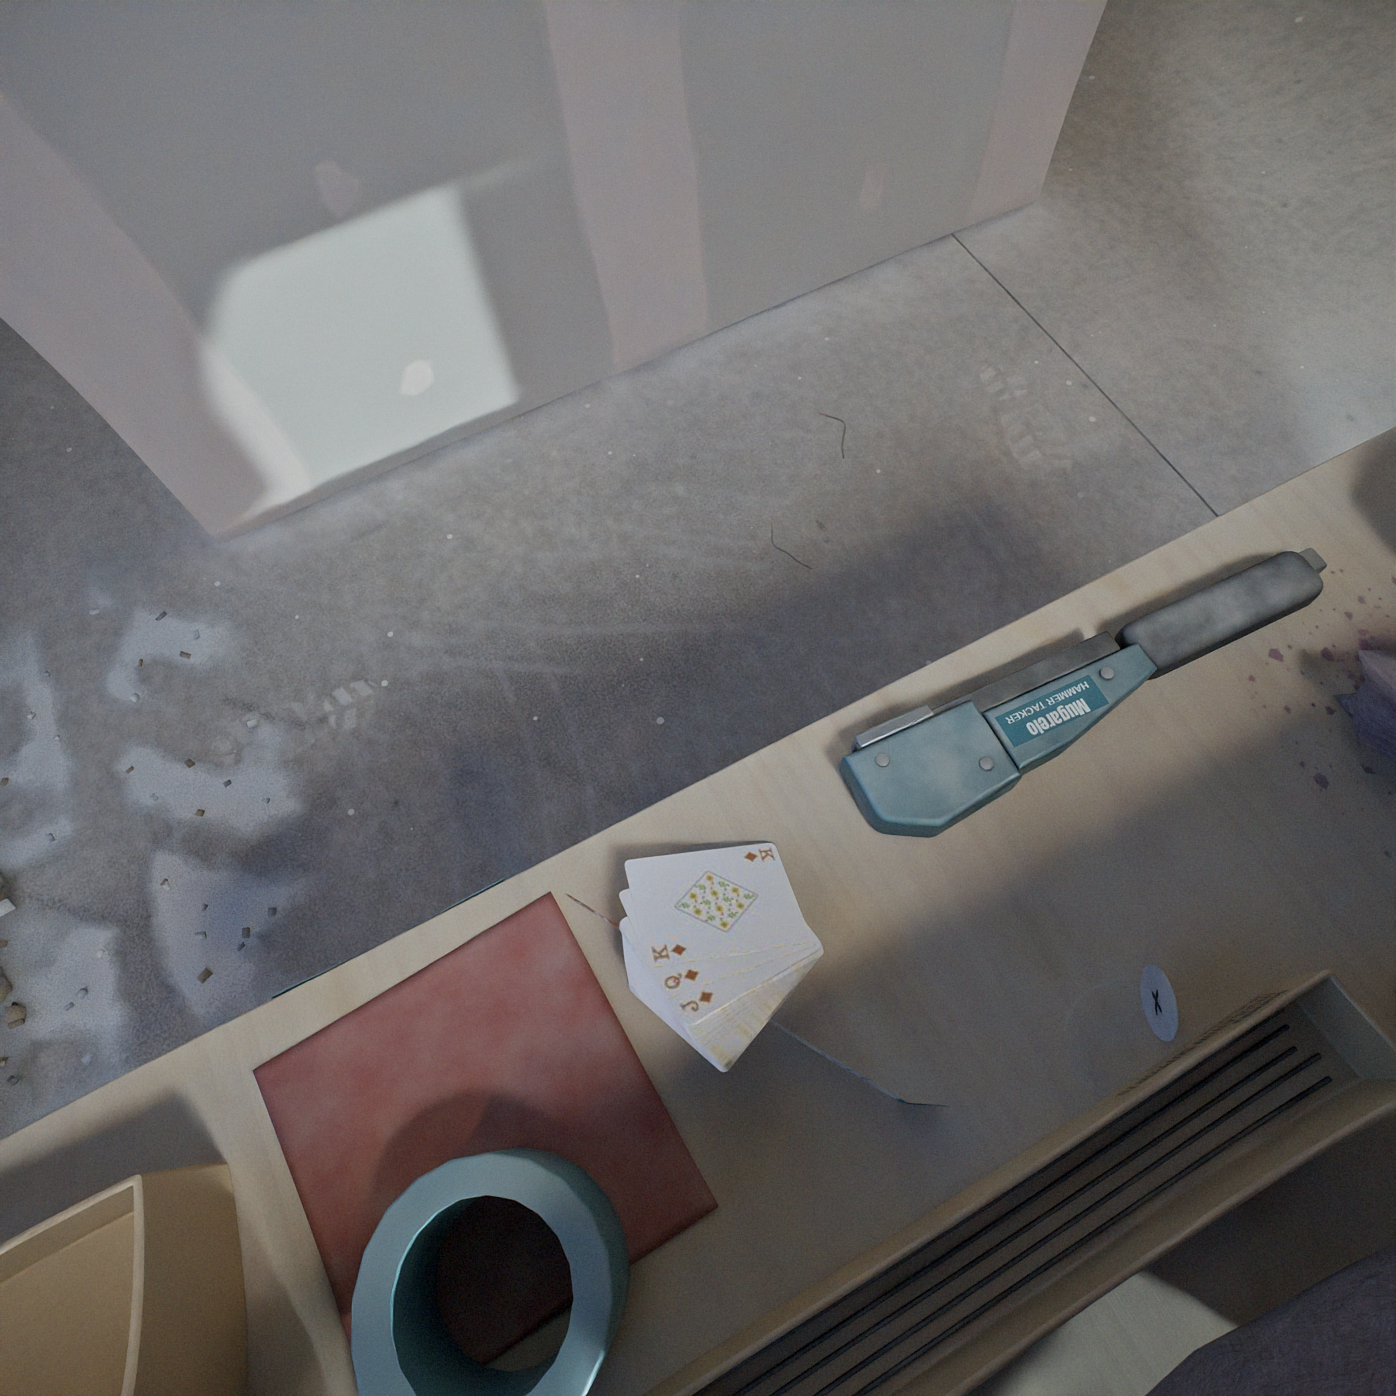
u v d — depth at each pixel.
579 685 1.508
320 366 1.448
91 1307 0.423
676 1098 0.449
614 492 1.671
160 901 1.386
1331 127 1.968
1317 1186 0.420
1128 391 1.713
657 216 1.518
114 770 1.484
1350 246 1.835
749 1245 0.420
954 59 1.536
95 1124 0.456
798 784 0.514
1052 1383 0.394
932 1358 0.396
